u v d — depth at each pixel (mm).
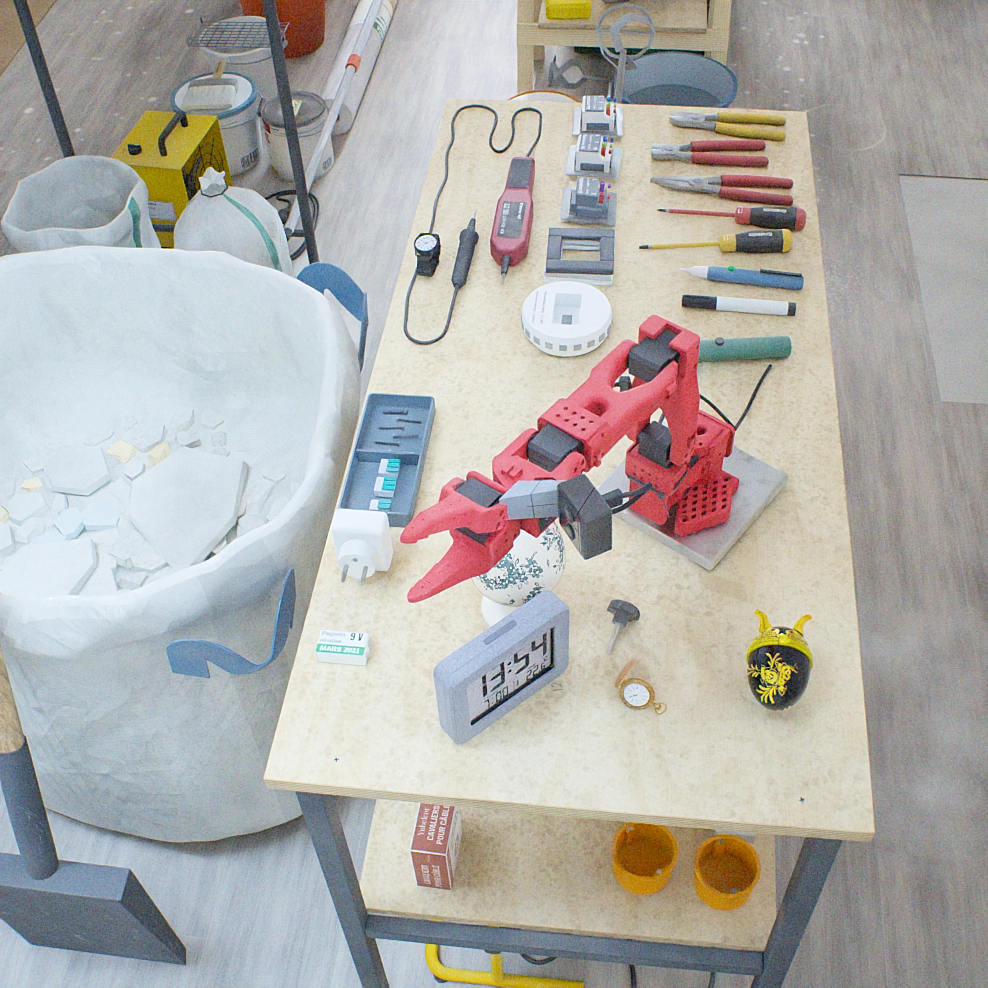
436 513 837
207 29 3152
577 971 1692
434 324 1429
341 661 1114
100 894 1483
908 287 2654
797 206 1561
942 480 2276
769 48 3363
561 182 1612
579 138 1617
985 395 2430
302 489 1434
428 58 3382
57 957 1725
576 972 1691
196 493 1768
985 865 1770
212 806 1666
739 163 1618
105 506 1779
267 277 1701
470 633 1136
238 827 1746
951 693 1969
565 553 1087
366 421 1311
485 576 1060
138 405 1921
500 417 1323
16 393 1869
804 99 3180
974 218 2823
